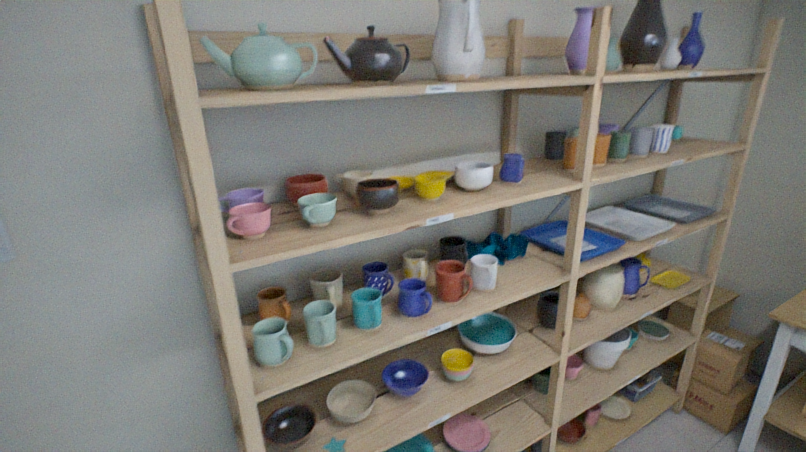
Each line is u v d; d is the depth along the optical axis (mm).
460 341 1657
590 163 1320
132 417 1187
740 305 2673
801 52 2196
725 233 1997
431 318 1214
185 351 1211
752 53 2368
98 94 944
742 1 2178
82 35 901
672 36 1960
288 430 1254
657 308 1854
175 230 1106
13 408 1033
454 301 1273
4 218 922
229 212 927
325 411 1336
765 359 2616
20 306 982
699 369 2292
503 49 1458
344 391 1362
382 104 1306
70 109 926
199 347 1229
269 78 877
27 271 969
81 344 1069
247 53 855
